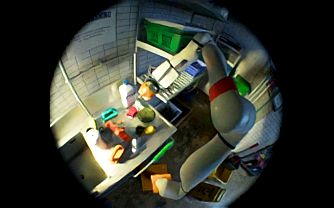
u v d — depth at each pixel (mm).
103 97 758
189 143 1651
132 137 730
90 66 510
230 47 1556
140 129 783
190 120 1942
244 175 1318
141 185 1117
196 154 263
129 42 621
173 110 1808
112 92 810
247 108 148
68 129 579
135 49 712
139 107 889
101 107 804
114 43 536
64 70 343
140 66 897
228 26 1516
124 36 551
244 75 1958
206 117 2057
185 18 786
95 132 498
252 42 1345
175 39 482
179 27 415
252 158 1151
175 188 332
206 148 255
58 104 426
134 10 430
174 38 481
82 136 694
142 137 743
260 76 1376
